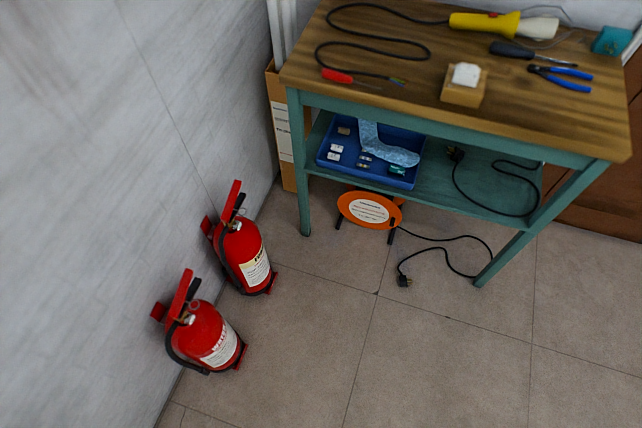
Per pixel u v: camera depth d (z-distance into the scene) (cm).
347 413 121.7
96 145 66.7
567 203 91.3
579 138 75.4
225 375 127.5
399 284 143.7
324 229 155.8
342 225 156.7
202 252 118.9
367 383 126.2
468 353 131.0
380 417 121.1
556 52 89.0
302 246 151.9
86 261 72.1
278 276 145.4
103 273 77.6
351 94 83.3
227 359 119.5
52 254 64.1
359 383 126.2
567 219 153.9
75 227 67.3
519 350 131.5
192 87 89.6
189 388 125.4
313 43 90.7
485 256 149.6
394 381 126.5
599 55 88.4
